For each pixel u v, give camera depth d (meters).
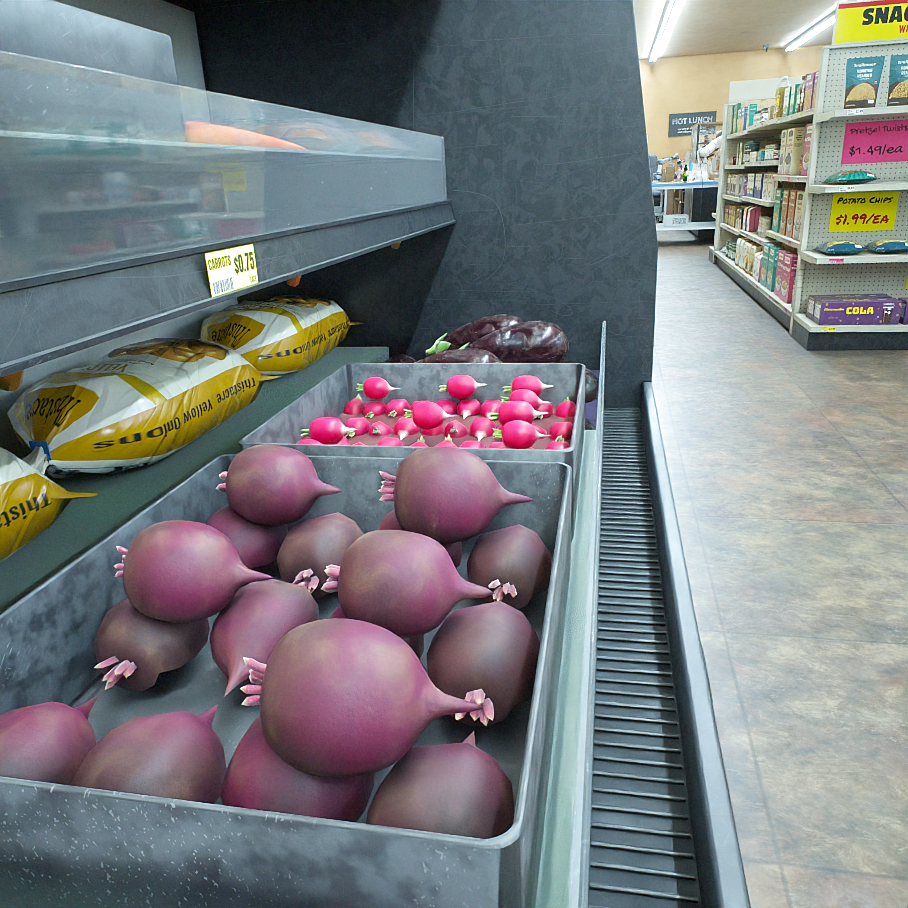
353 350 1.423
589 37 1.196
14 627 0.411
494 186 1.305
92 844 0.290
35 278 0.368
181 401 0.874
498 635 0.406
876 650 1.583
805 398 3.281
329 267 1.416
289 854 0.270
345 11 1.252
